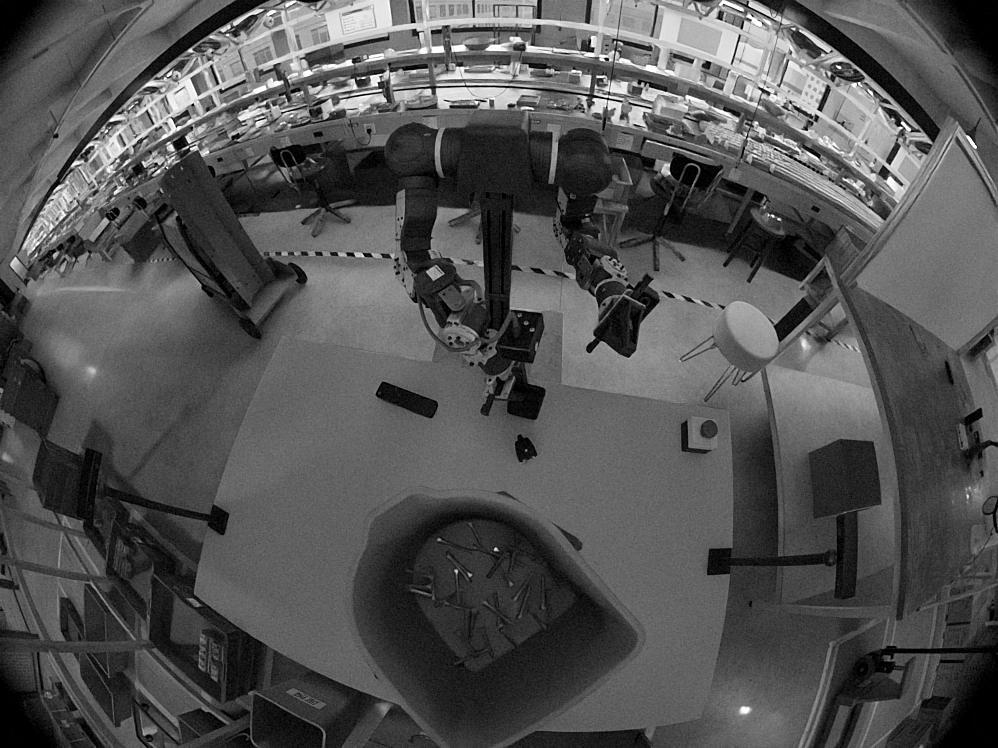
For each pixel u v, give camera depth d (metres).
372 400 0.725
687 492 0.606
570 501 0.613
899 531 0.376
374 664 0.269
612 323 0.485
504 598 0.518
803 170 1.554
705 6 0.953
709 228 2.172
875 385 0.628
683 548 0.547
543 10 3.023
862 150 2.667
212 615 0.799
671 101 1.749
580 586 0.412
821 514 0.908
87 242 2.097
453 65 2.432
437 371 0.760
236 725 0.484
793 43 0.970
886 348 0.651
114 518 0.991
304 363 0.775
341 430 0.688
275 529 0.568
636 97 2.055
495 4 2.802
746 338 1.171
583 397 0.724
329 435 0.682
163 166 2.279
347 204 2.363
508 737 0.221
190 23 2.150
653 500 0.604
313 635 0.459
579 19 3.052
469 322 0.437
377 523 0.372
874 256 0.625
